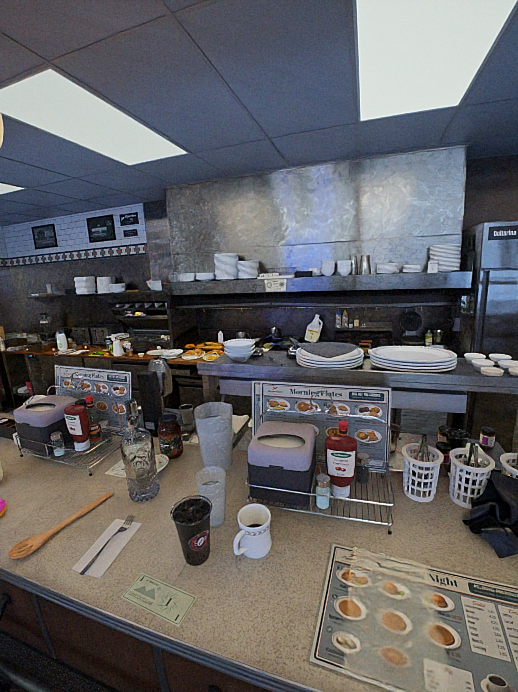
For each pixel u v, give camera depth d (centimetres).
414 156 261.9
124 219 415.2
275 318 380.0
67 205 389.0
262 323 386.8
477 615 58.3
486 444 147.3
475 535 76.9
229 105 177.3
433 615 59.1
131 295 439.5
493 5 109.2
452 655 52.2
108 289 425.4
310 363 113.0
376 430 97.7
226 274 312.5
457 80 158.8
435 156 257.1
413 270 261.3
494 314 240.7
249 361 131.7
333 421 101.4
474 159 283.4
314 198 295.2
